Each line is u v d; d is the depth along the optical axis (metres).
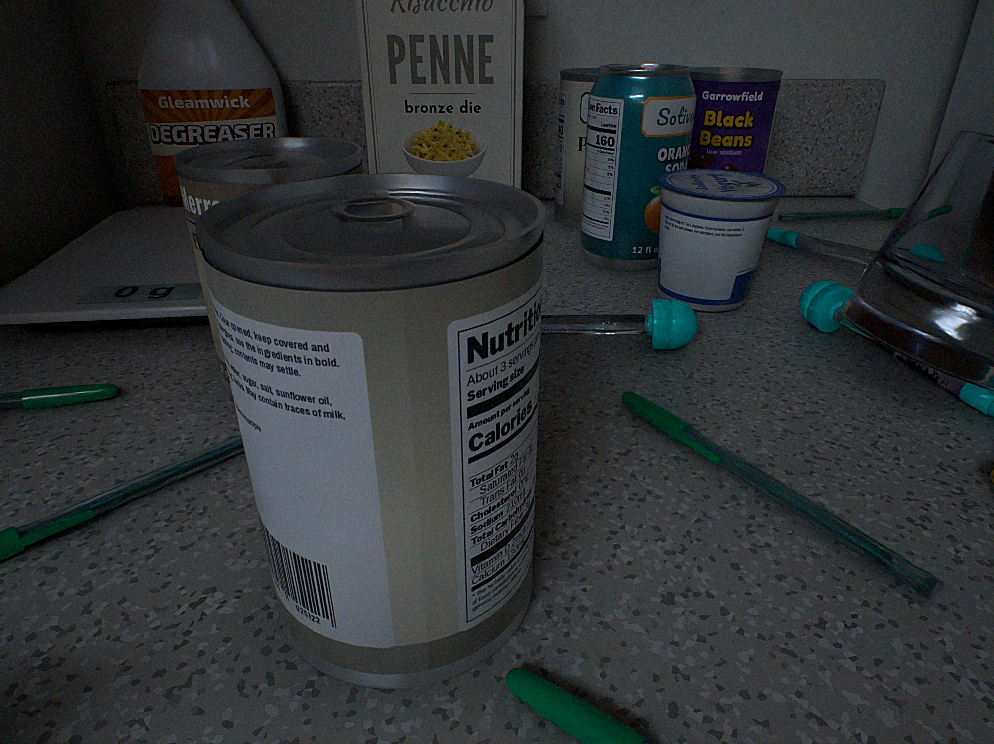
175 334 0.354
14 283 0.370
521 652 0.178
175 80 0.492
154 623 0.186
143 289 0.361
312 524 0.146
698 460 0.255
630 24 0.561
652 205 0.414
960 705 0.165
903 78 0.592
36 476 0.245
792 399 0.295
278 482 0.146
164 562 0.207
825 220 0.550
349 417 0.130
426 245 0.137
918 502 0.233
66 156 0.526
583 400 0.294
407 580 0.152
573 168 0.512
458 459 0.141
